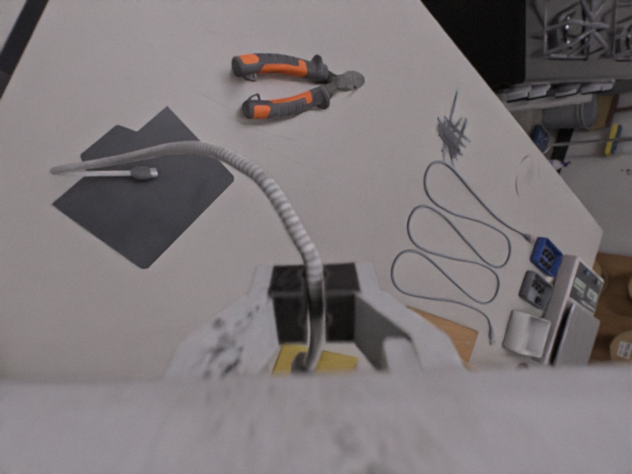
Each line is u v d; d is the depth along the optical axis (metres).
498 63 0.674
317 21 0.399
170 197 0.334
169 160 0.328
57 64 0.275
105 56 0.292
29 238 0.280
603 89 1.014
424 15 0.493
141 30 0.303
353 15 0.426
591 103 2.411
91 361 0.317
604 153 2.372
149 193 0.323
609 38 0.824
